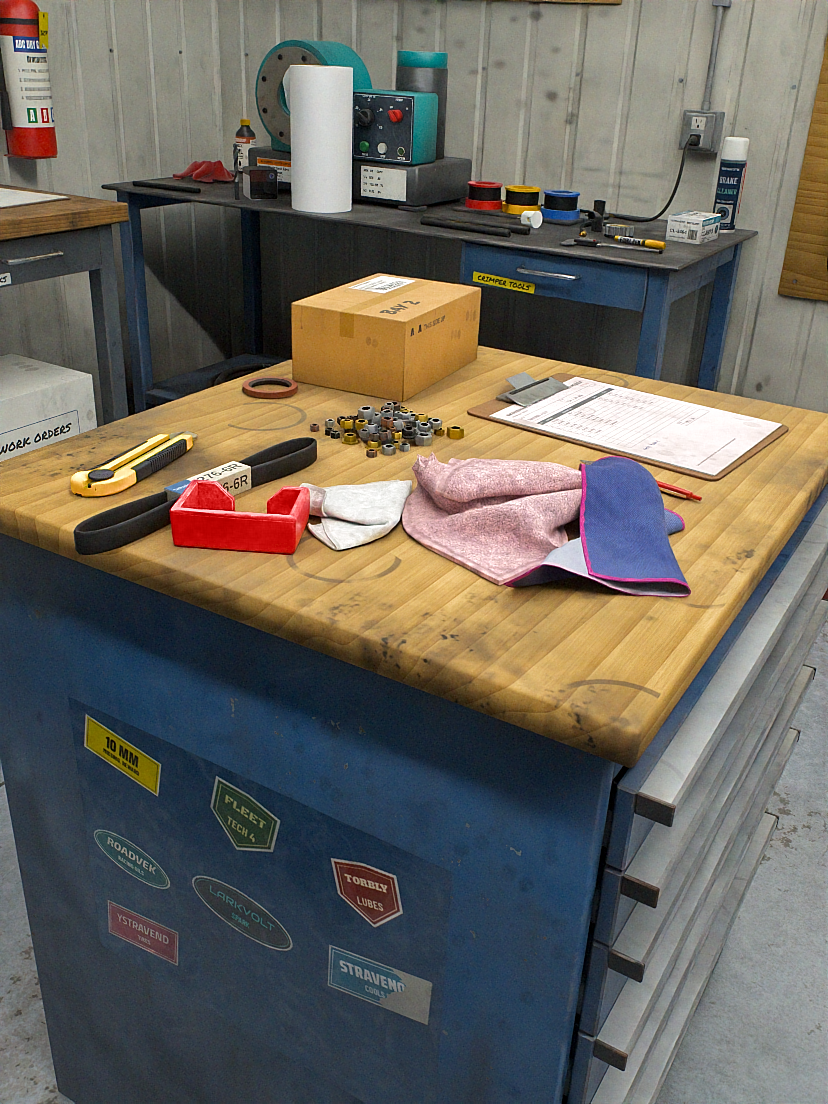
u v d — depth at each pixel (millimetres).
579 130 3004
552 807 752
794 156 2737
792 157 2740
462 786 792
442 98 2938
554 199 2787
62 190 3138
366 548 901
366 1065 993
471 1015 886
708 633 797
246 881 985
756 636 948
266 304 3834
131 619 930
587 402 1282
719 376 3055
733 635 946
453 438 1158
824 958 1654
